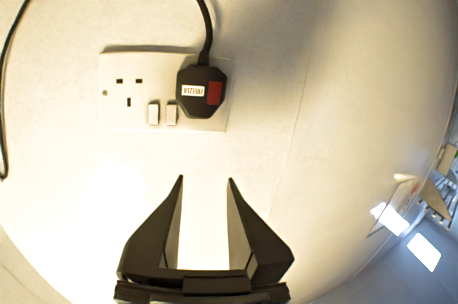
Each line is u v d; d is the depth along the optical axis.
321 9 0.179
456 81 0.450
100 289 0.310
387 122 0.318
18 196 0.162
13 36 0.083
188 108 0.165
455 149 0.626
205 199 0.260
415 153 0.463
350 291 1.087
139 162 0.209
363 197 0.420
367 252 0.821
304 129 0.253
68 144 0.169
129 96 0.165
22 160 0.149
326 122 0.262
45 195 0.181
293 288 0.617
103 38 0.137
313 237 0.419
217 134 0.222
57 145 0.164
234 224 0.116
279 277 0.085
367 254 0.856
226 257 0.345
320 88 0.231
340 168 0.323
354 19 0.196
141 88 0.166
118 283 0.058
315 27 0.189
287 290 0.068
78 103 0.156
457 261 0.910
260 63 0.197
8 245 0.161
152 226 0.086
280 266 0.079
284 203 0.311
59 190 0.187
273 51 0.194
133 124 0.178
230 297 0.058
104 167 0.197
